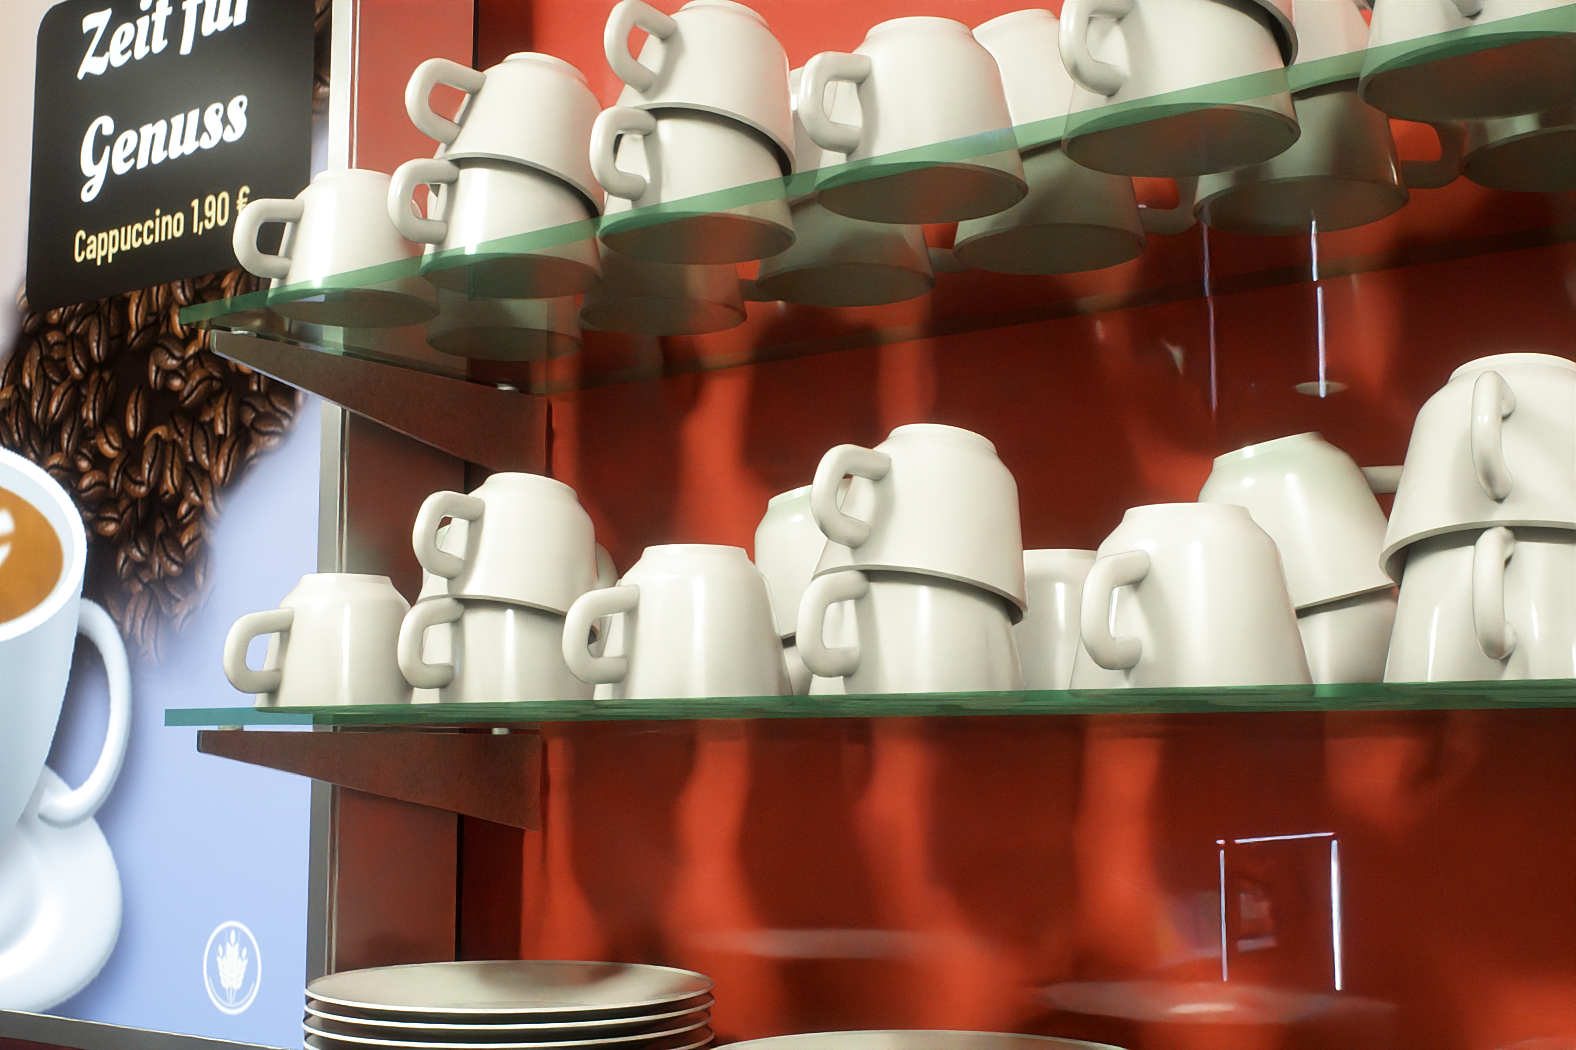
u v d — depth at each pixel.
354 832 1.008
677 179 0.781
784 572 0.856
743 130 0.794
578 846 1.081
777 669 0.779
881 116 0.720
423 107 0.848
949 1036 0.873
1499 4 0.586
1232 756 0.857
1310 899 0.831
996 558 0.709
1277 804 0.843
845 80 0.723
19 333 1.211
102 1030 1.093
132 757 1.104
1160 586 0.639
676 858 1.039
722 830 1.022
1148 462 0.894
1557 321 0.790
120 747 1.111
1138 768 0.884
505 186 0.849
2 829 1.174
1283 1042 0.832
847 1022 0.965
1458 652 0.574
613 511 1.088
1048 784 0.910
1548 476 0.574
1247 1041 0.842
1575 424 0.584
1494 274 0.807
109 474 1.141
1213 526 0.645
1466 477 0.584
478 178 0.853
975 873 0.929
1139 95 0.653
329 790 0.998
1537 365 0.601
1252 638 0.633
